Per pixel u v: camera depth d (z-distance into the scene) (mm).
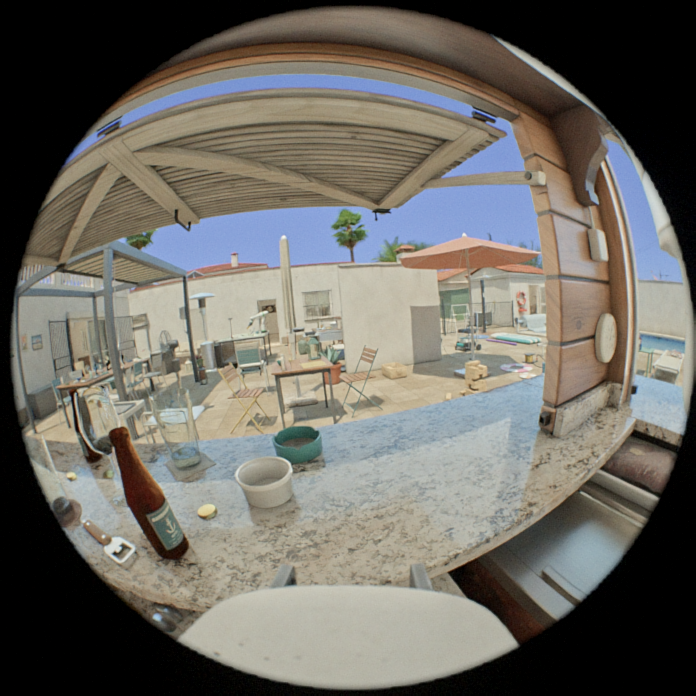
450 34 175
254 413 3627
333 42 224
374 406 3614
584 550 243
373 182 744
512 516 264
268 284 11258
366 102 341
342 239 22450
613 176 354
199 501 342
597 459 306
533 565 273
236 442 560
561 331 402
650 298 5946
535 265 20493
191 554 229
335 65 251
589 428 407
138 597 197
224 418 3454
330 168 621
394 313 5567
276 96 300
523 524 255
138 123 232
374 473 425
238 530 289
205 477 413
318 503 355
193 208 711
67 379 4195
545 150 353
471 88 297
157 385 5540
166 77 174
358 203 884
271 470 414
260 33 167
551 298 414
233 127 363
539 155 353
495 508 289
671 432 236
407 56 261
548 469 334
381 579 212
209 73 203
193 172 495
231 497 362
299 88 295
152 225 739
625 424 363
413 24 165
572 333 411
